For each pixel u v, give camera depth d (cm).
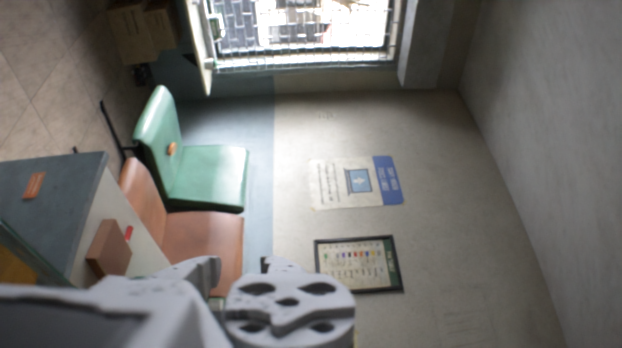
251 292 6.0
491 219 218.6
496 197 229.6
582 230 157.4
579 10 142.4
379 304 185.9
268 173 244.6
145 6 210.1
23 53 127.5
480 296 186.1
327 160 251.3
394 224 217.9
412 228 215.8
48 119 149.9
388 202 228.1
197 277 11.4
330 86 298.3
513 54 211.3
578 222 160.7
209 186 211.9
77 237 51.3
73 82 171.4
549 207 186.9
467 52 276.3
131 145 248.9
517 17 199.0
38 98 141.0
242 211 211.9
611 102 131.7
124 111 237.5
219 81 286.5
